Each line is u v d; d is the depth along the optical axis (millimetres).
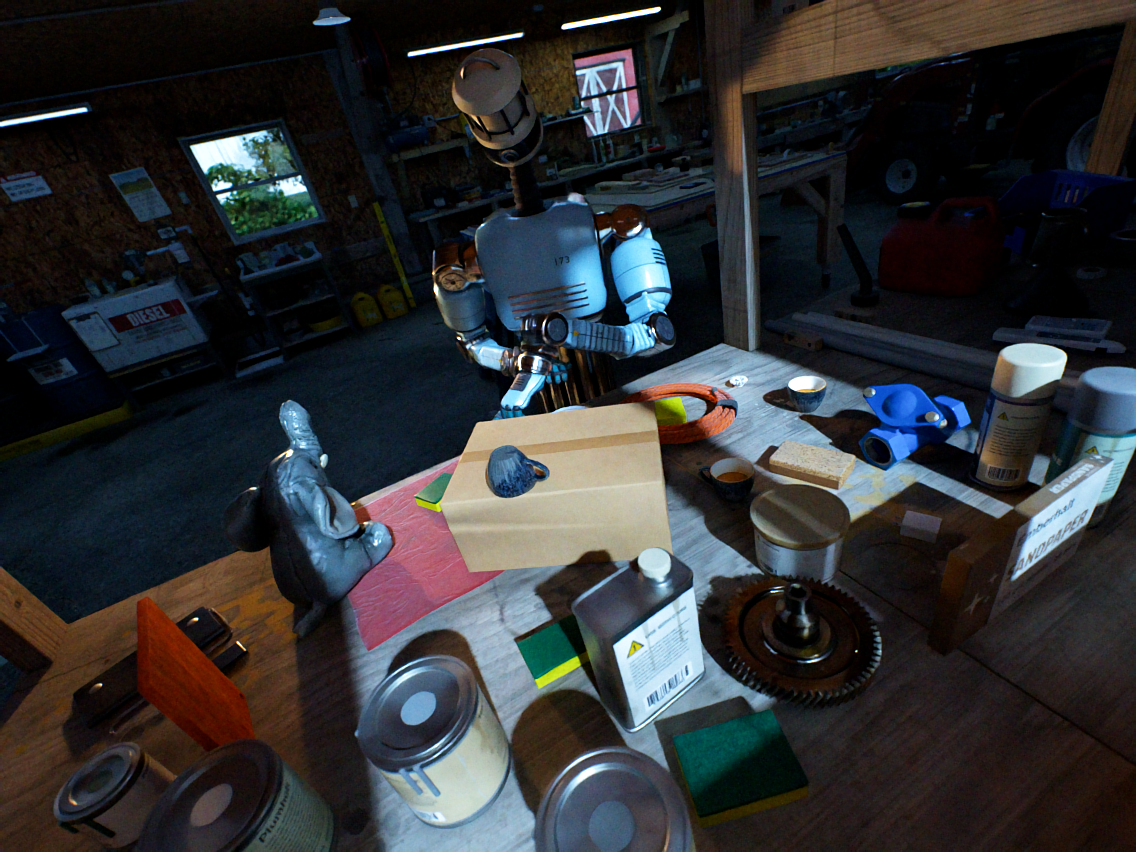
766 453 909
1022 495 719
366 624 755
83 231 4832
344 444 3509
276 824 451
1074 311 1085
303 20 3979
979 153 5327
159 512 3225
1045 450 782
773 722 503
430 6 4434
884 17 722
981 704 510
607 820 386
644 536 729
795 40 840
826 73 821
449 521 741
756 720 507
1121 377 574
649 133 6939
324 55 5066
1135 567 598
